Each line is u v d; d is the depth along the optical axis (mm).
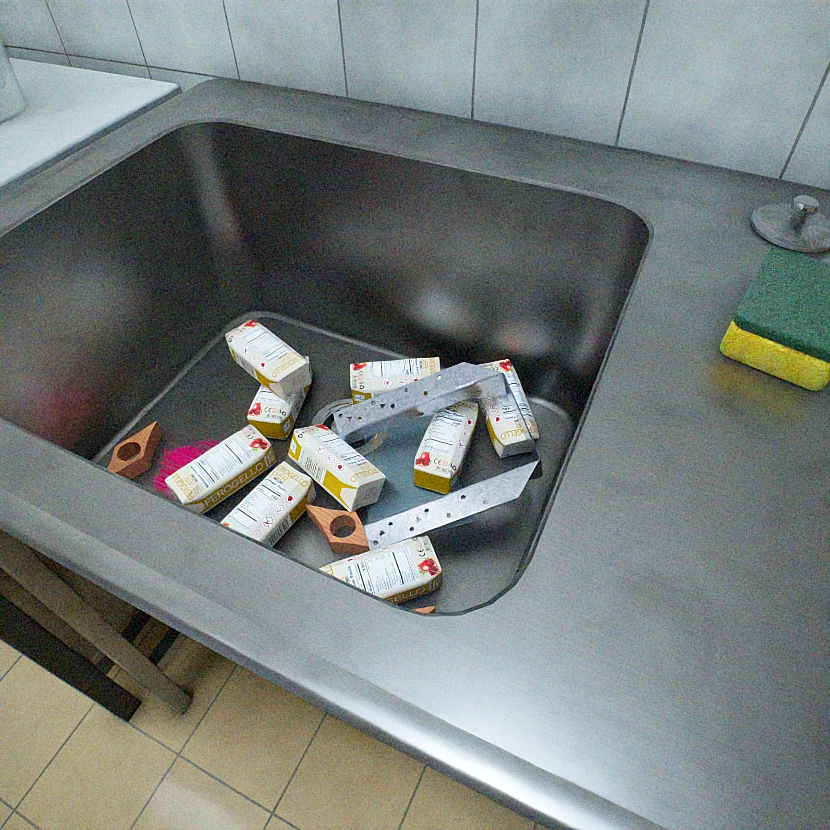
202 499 584
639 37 494
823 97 465
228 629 265
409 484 627
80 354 601
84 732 1048
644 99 526
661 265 441
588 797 220
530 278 597
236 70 692
